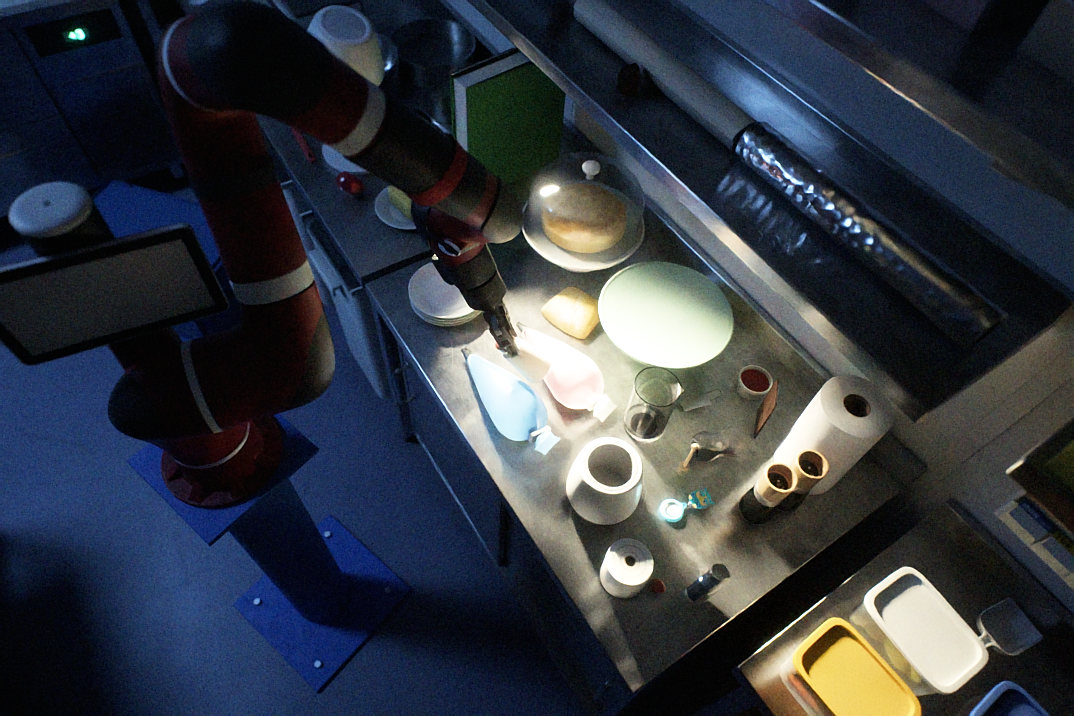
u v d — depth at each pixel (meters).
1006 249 0.979
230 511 1.197
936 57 0.700
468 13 2.056
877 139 1.093
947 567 1.248
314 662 1.913
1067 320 0.964
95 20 2.289
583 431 1.364
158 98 2.585
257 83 0.684
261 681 1.890
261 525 1.365
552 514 1.262
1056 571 1.019
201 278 0.888
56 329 0.855
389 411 2.392
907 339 0.926
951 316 0.894
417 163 0.833
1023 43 0.708
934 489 1.306
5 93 2.279
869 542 1.533
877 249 0.949
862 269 0.995
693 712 1.533
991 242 0.988
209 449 1.114
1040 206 0.930
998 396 1.107
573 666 1.753
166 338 0.950
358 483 2.234
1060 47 0.681
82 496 2.158
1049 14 0.678
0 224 2.781
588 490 1.160
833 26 0.747
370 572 2.062
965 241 1.021
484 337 1.482
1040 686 1.140
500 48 1.984
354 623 1.977
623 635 1.149
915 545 1.268
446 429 1.724
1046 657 1.167
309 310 0.945
